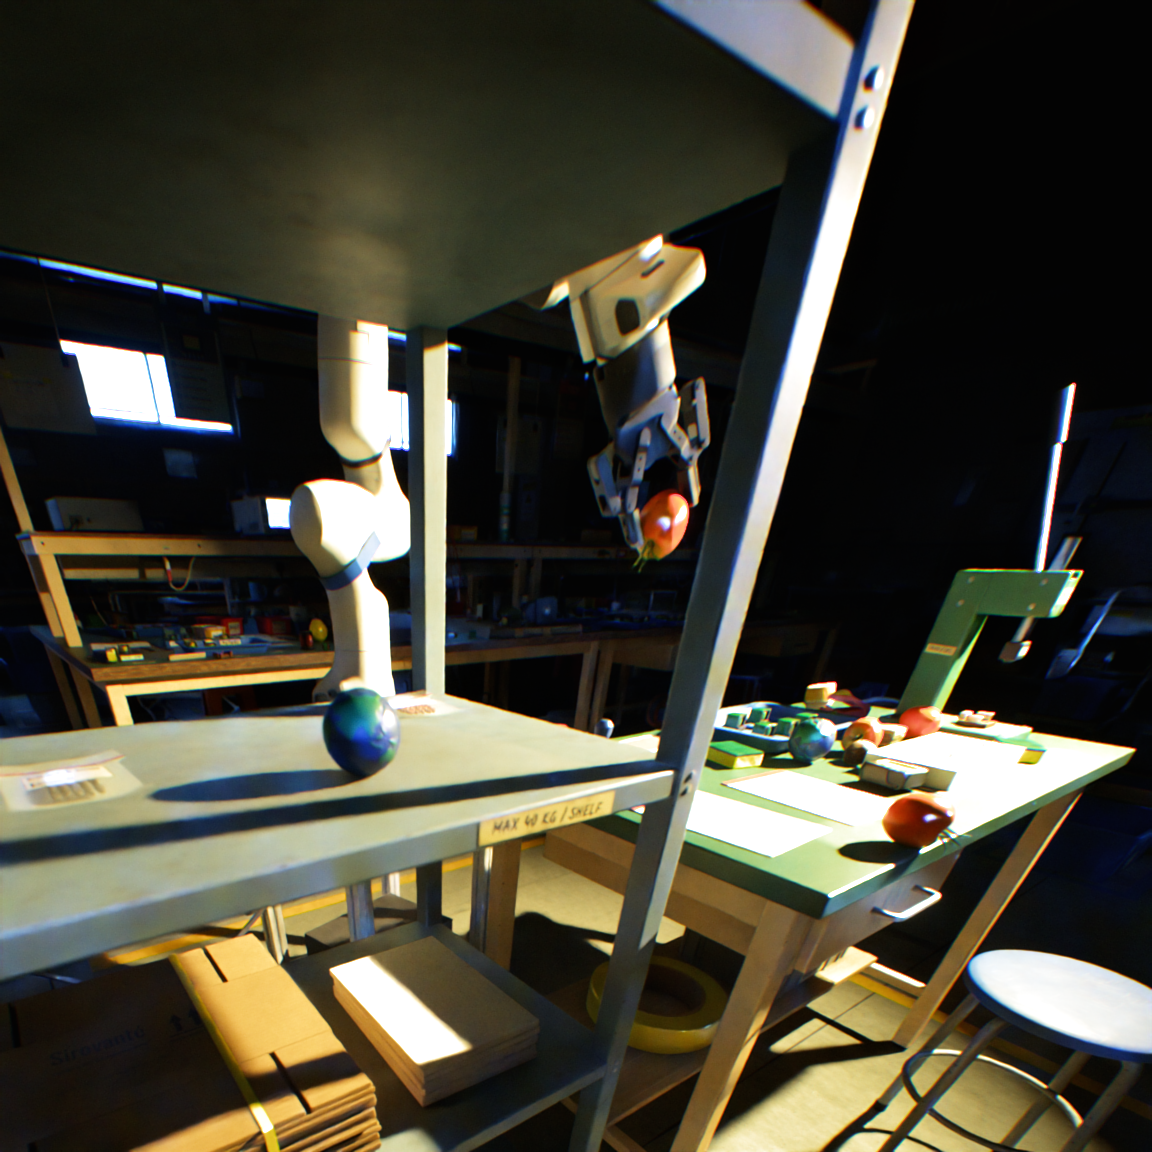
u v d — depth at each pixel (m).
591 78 0.302
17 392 2.233
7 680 6.103
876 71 0.328
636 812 0.809
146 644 2.351
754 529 0.452
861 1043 1.593
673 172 0.374
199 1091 0.589
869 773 0.899
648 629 3.043
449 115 0.328
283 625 2.684
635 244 0.460
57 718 4.611
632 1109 1.135
